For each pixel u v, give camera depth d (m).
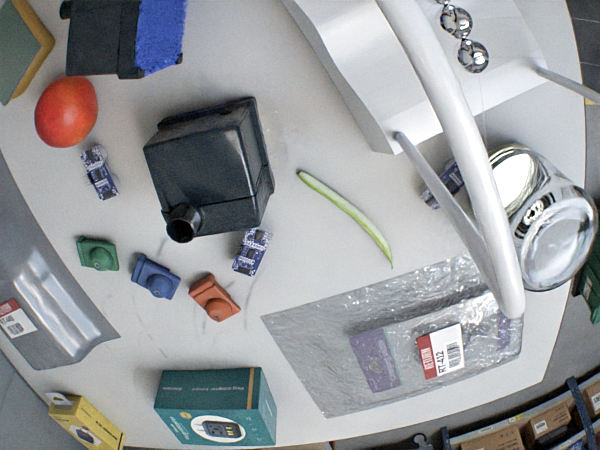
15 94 0.227
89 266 0.326
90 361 0.417
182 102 0.268
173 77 0.258
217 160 0.225
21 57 0.200
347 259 0.340
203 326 0.379
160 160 0.224
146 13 0.189
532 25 0.231
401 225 0.324
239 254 0.315
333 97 0.270
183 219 0.227
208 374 0.407
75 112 0.225
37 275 0.327
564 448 1.575
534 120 0.274
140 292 0.357
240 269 0.324
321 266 0.343
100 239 0.326
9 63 0.200
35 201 0.304
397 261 0.342
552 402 1.921
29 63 0.206
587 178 1.268
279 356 0.401
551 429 1.795
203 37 0.244
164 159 0.224
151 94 0.263
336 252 0.336
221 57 0.253
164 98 0.266
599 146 1.192
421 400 0.456
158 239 0.327
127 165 0.291
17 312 0.317
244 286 0.353
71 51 0.183
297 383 0.426
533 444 1.877
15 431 0.373
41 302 0.328
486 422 2.156
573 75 0.249
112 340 0.394
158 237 0.326
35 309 0.321
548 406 1.911
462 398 0.462
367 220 0.313
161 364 0.412
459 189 0.290
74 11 0.168
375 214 0.318
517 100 0.267
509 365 0.433
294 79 0.263
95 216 0.314
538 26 0.231
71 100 0.220
